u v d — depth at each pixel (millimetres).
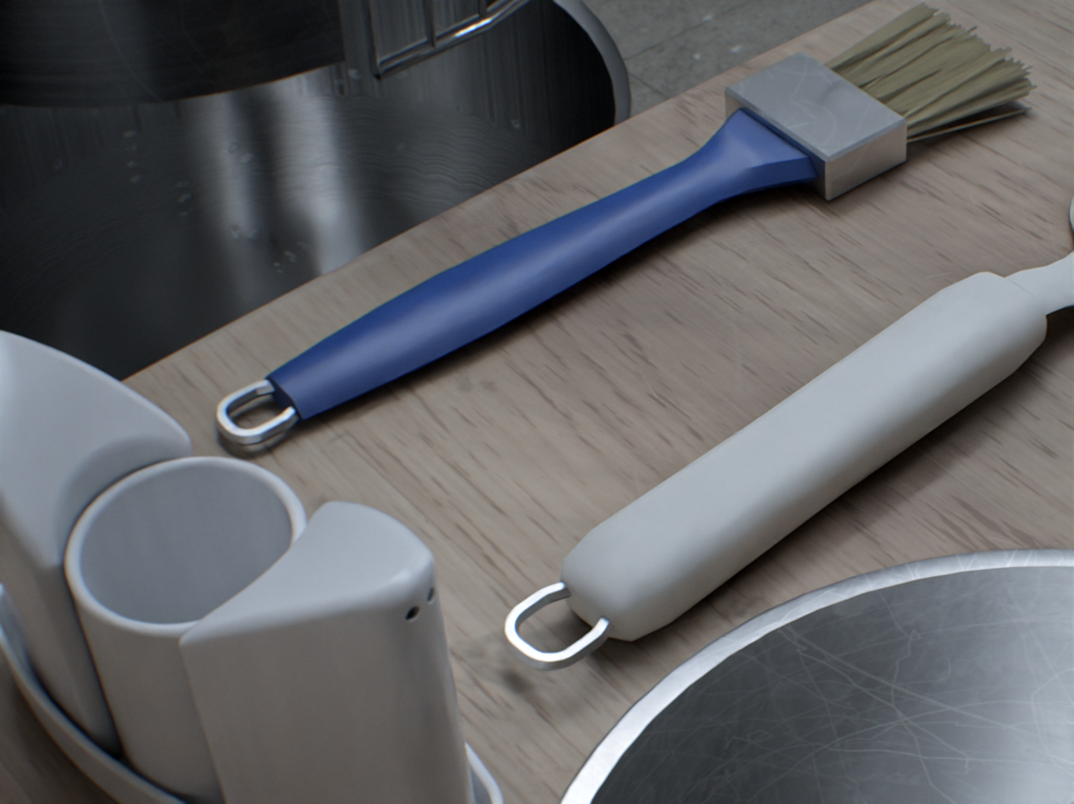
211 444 503
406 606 361
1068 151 588
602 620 454
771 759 388
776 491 473
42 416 399
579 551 461
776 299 542
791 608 381
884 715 397
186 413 510
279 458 500
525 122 1217
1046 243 560
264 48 826
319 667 369
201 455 500
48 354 405
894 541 487
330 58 843
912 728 400
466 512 490
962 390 502
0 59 811
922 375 497
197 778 410
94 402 405
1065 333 536
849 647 388
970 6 637
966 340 505
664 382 521
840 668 389
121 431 405
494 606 471
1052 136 593
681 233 560
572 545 484
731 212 566
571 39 1136
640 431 509
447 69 1224
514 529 486
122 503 407
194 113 1238
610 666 460
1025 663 399
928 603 389
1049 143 590
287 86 1245
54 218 1208
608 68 1090
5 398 397
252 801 402
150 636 382
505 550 482
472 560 480
